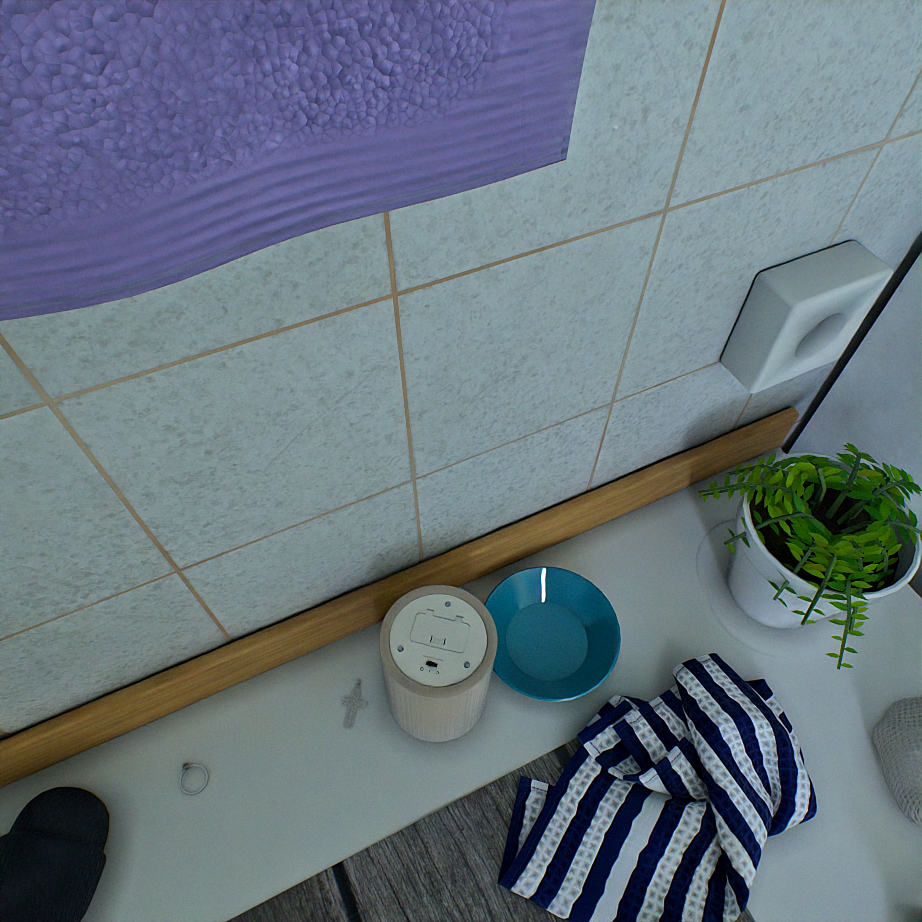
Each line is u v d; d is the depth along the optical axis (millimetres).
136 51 101
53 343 255
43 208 110
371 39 117
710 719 461
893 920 429
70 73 97
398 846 452
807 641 535
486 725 498
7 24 89
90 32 95
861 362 562
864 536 450
